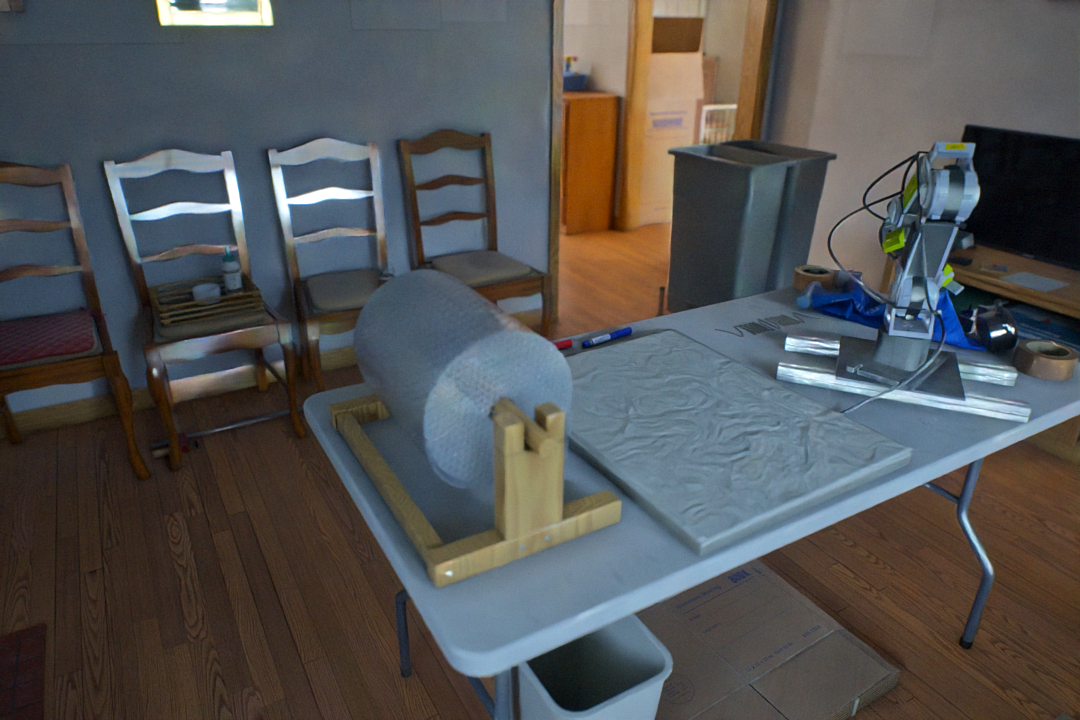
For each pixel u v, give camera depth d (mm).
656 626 1810
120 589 2001
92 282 2535
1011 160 2751
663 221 5580
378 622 1901
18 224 2401
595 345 1669
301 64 2728
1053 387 1501
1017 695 1715
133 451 2427
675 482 1144
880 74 3367
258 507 2336
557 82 3259
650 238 5178
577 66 5394
